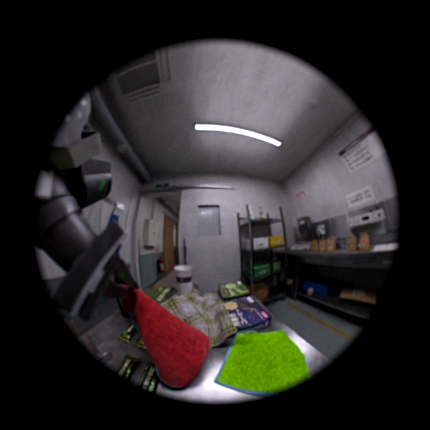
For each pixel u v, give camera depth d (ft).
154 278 5.857
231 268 4.390
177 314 0.561
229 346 0.326
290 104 1.094
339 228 2.140
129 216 3.974
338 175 1.838
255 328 0.463
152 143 2.937
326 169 2.432
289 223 5.654
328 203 2.753
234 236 4.796
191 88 1.026
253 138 3.187
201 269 4.216
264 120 2.154
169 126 2.364
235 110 1.932
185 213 4.768
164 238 8.839
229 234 4.789
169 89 0.869
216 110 1.962
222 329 0.461
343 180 1.638
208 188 5.326
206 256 4.400
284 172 5.306
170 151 3.656
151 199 6.492
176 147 3.565
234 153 4.257
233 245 4.681
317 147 2.390
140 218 4.794
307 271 3.822
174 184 5.258
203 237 4.600
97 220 1.803
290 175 5.259
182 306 0.656
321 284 1.881
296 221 5.249
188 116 2.108
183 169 5.290
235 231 4.863
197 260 4.300
